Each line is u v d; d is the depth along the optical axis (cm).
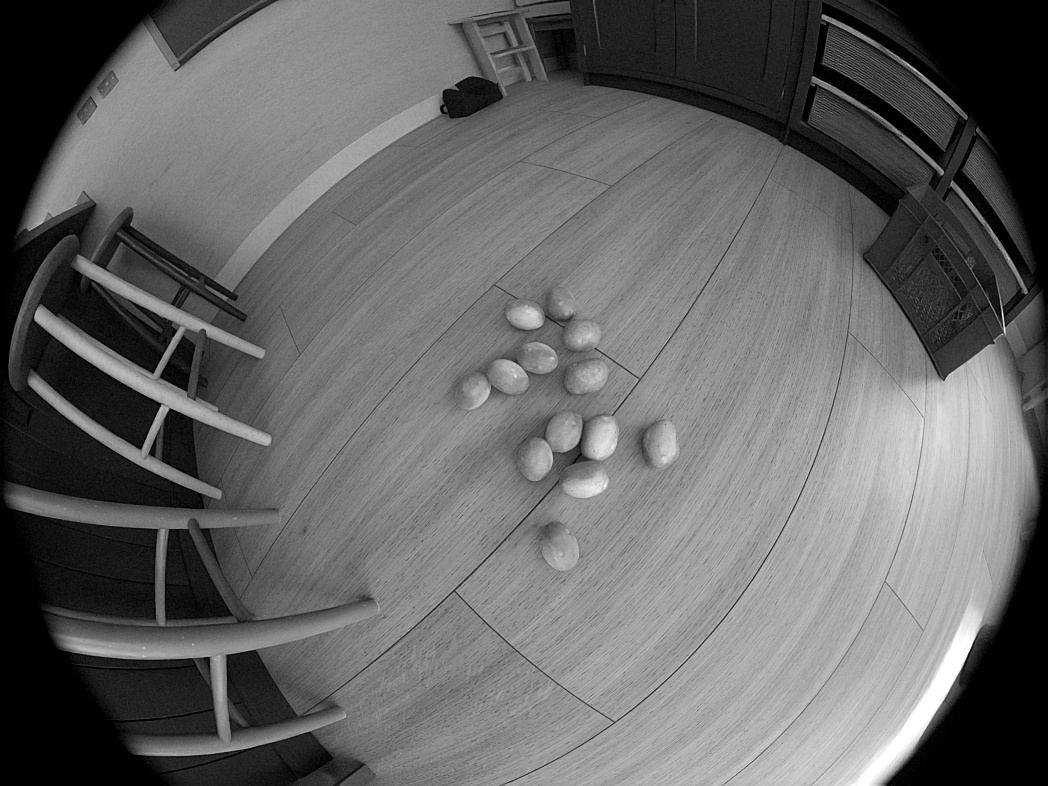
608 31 63.3
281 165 76.9
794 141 56.4
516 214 59.7
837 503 26.6
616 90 91.8
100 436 16.8
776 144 60.7
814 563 24.8
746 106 58.9
